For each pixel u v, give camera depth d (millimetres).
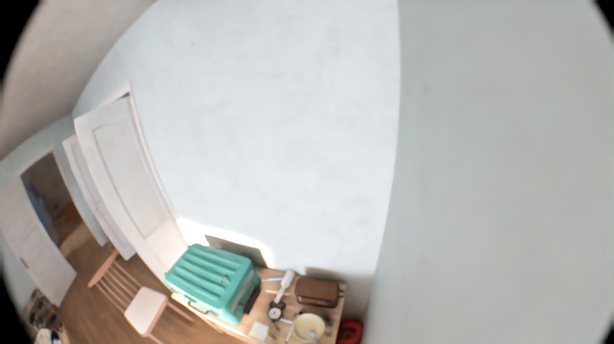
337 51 514
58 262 953
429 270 214
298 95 615
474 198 133
